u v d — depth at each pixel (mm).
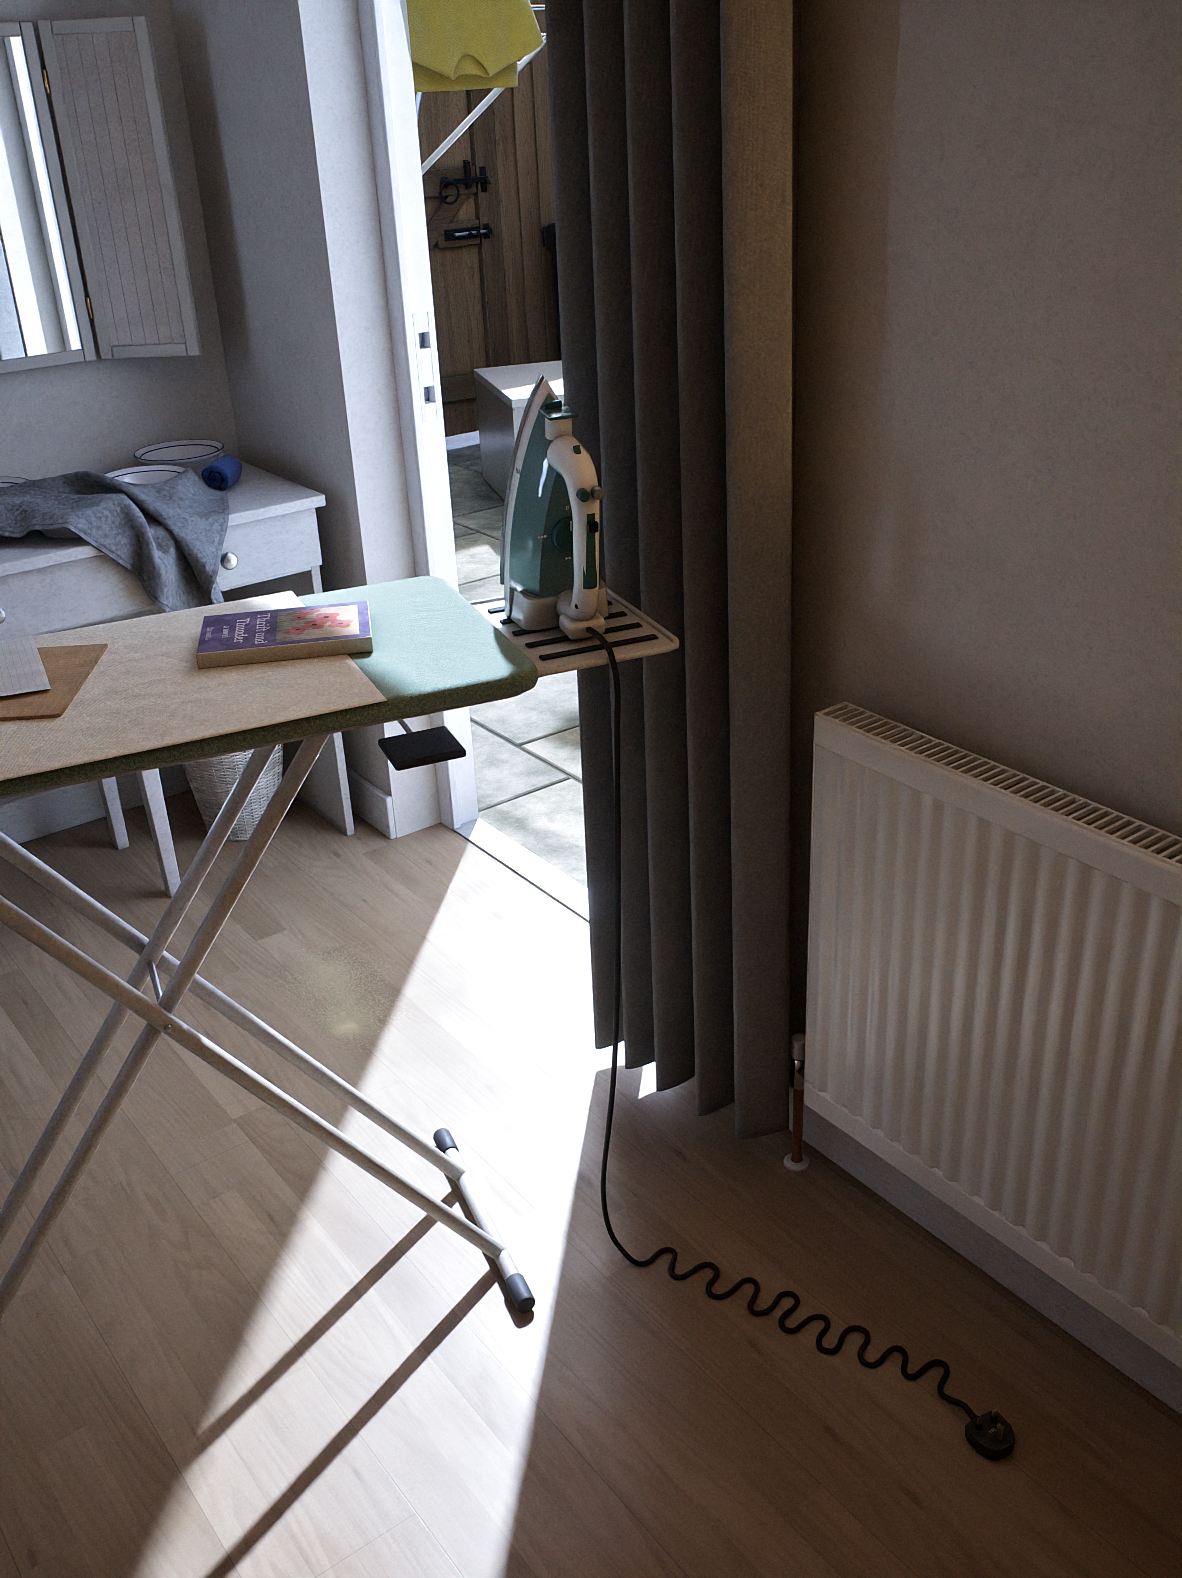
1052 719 1599
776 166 1542
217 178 2869
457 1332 1903
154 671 1589
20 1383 1858
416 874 2988
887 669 1781
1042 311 1454
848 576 1787
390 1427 1774
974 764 1639
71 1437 1781
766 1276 1968
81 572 2587
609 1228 2002
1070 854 1521
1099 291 1397
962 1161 1819
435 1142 2217
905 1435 1733
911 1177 1902
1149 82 1295
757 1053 2040
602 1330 1896
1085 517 1486
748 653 1771
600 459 1907
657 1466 1710
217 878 3007
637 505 1877
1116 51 1311
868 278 1621
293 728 1465
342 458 2798
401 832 3135
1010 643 1614
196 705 1498
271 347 2902
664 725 1944
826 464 1760
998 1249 1918
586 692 2037
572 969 2651
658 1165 2173
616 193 1703
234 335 3027
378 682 1535
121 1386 1847
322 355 2736
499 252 6098
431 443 2805
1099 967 1538
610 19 1623
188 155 2918
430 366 2748
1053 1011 1614
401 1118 2296
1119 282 1377
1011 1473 1682
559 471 1621
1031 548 1552
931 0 1449
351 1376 1846
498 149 5939
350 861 3048
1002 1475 1680
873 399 1668
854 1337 1868
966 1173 1812
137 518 2597
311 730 1474
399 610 1736
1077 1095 1619
